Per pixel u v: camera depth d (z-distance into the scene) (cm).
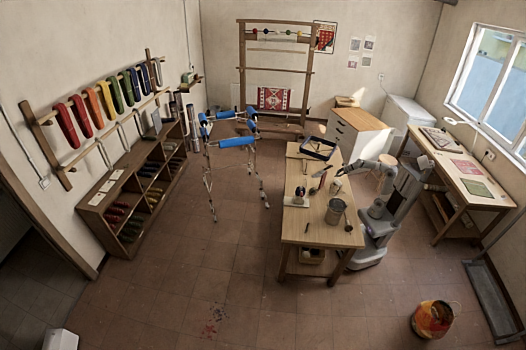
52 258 201.9
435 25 320.2
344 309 182.0
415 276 203.0
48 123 116.1
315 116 477.8
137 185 223.4
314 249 202.8
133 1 197.9
